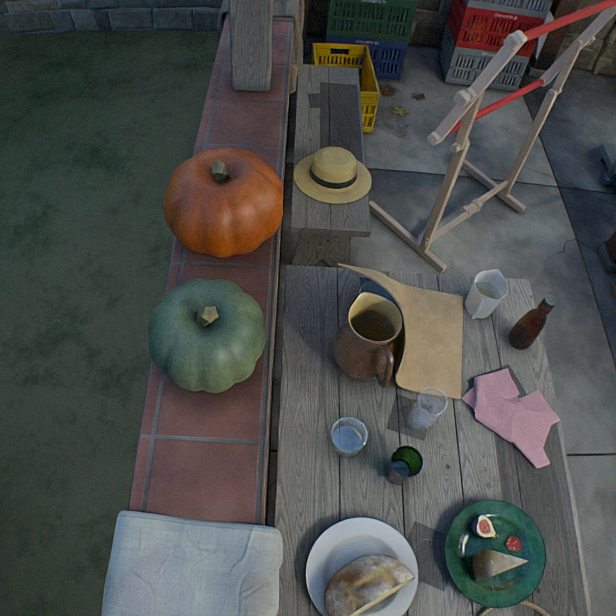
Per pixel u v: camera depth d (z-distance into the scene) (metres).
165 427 0.966
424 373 1.330
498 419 1.264
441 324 1.407
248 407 0.997
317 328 1.386
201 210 1.025
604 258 2.522
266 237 1.125
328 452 1.215
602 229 2.681
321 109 2.330
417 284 1.478
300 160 2.142
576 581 1.079
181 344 0.892
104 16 3.319
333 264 2.376
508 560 1.011
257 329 0.943
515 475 1.206
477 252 2.530
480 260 2.505
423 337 1.383
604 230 2.679
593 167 2.949
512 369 1.355
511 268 2.493
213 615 0.799
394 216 2.616
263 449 0.956
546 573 1.088
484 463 1.218
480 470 1.209
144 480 0.912
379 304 1.199
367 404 1.283
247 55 1.392
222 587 0.822
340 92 2.409
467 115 1.785
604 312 2.394
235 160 1.084
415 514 1.150
